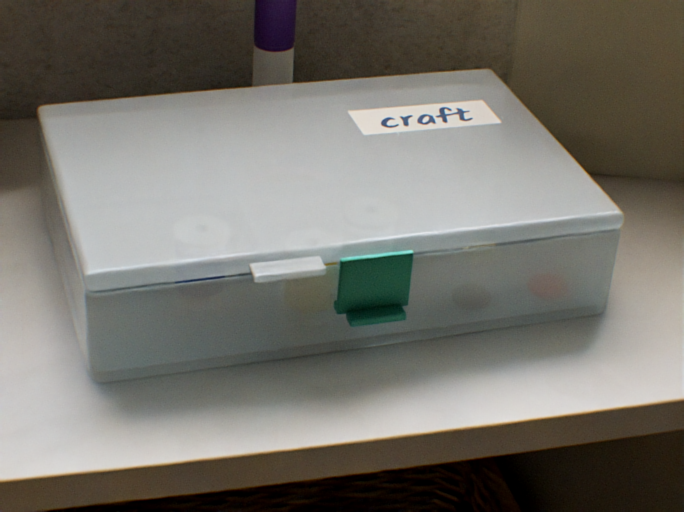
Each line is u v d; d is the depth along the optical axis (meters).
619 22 0.815
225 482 0.630
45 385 0.656
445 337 0.711
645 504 0.829
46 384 0.657
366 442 0.639
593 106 0.844
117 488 0.616
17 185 0.811
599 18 0.814
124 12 0.879
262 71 0.853
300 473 0.639
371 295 0.672
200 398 0.656
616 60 0.828
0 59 0.873
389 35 0.936
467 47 0.956
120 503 0.995
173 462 0.617
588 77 0.834
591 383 0.686
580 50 0.825
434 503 1.071
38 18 0.866
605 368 0.697
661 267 0.781
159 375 0.669
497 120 0.782
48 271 0.737
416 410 0.660
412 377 0.681
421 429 0.648
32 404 0.643
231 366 0.679
